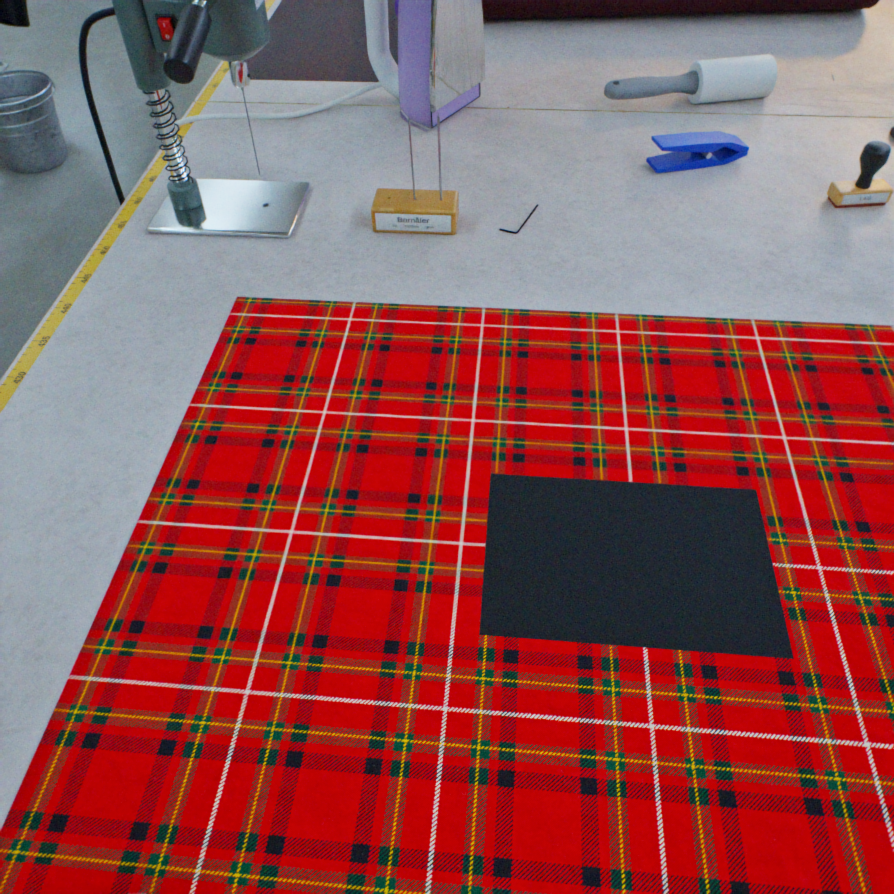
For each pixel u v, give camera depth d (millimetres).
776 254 819
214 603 548
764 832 441
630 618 532
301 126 1036
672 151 915
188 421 669
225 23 718
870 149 833
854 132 994
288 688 505
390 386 693
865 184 861
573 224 865
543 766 468
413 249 838
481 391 687
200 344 740
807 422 654
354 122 1040
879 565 558
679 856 434
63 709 498
